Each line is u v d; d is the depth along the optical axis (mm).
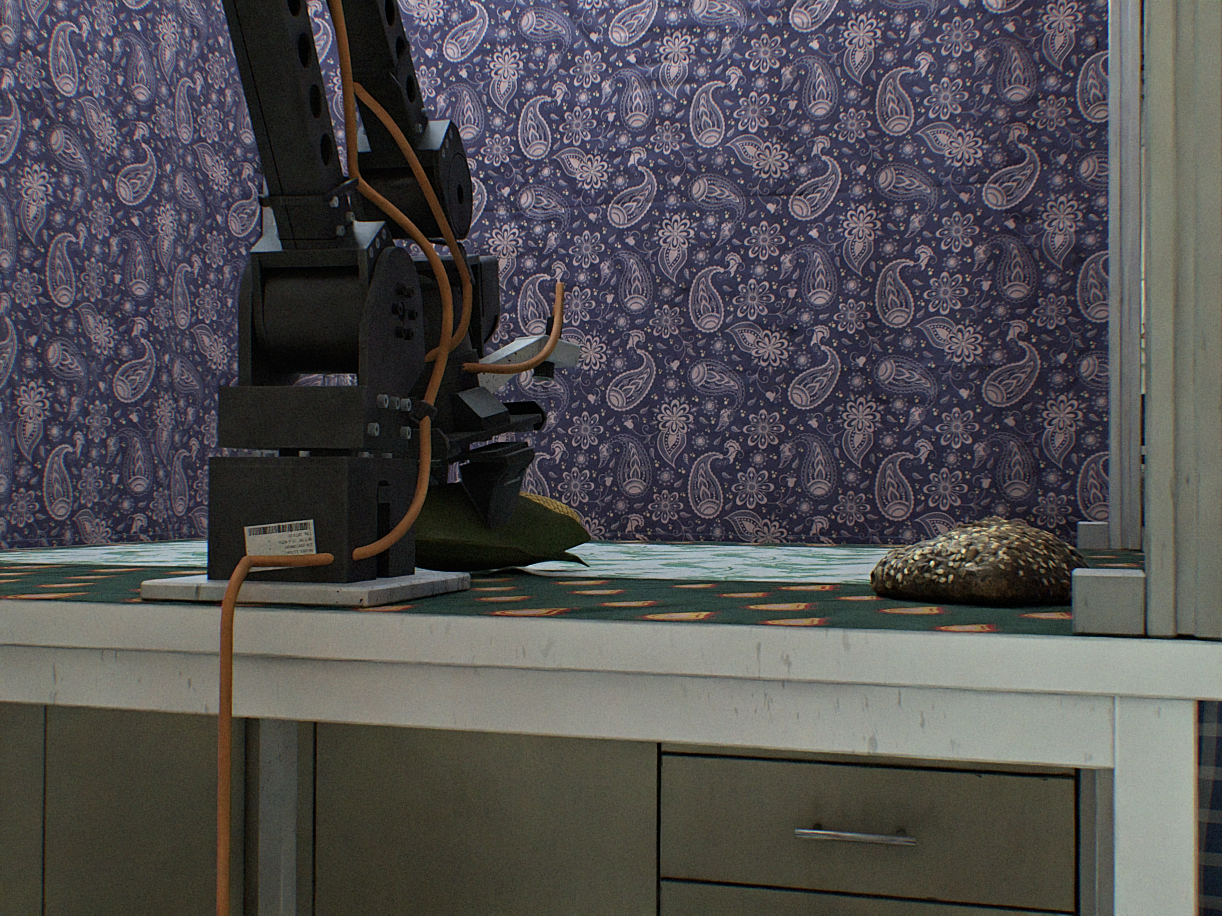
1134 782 621
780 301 1593
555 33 1681
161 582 771
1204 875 1526
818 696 662
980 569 762
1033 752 634
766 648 660
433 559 995
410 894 1859
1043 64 1518
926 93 1552
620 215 1644
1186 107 617
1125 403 1454
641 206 1638
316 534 770
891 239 1564
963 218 1531
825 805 1711
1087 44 1508
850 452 1565
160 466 1561
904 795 1685
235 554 784
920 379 1551
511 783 1823
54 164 1404
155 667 767
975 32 1532
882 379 1563
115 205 1504
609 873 1784
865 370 1564
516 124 1694
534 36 1690
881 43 1568
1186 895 614
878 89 1568
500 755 1827
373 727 1878
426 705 720
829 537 1570
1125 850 622
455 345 969
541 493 1682
